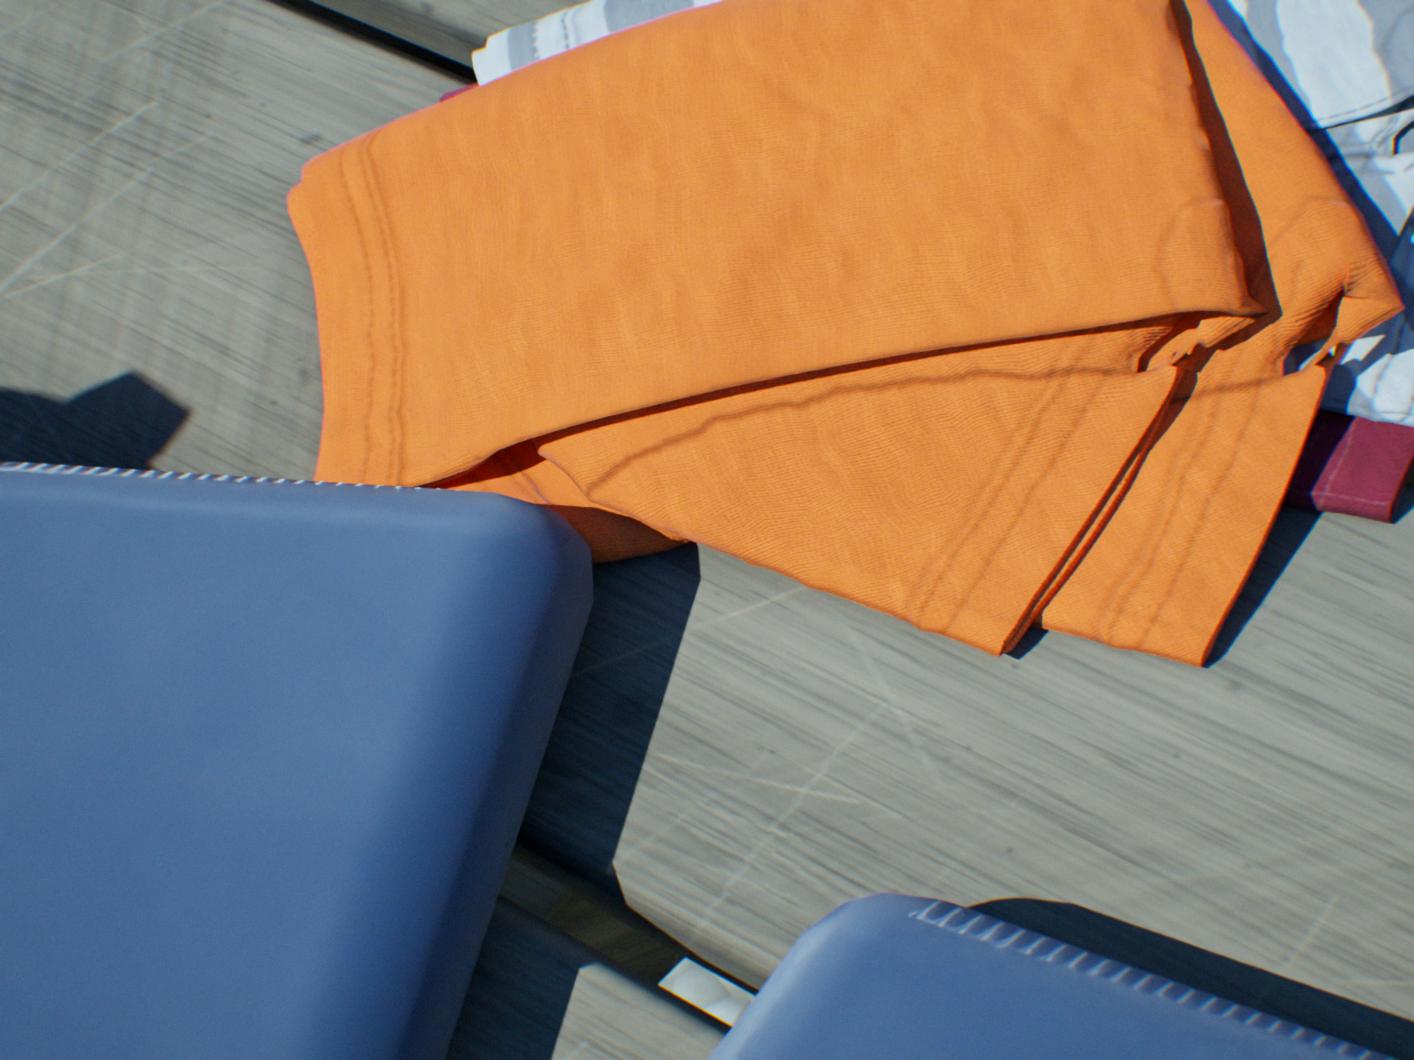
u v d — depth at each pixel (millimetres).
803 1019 488
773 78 573
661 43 584
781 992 494
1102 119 555
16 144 668
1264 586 548
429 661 537
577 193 582
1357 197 558
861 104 567
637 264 570
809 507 561
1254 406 549
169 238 644
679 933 543
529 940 543
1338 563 547
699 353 562
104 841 532
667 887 543
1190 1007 478
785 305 559
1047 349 552
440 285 597
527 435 574
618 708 563
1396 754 526
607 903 565
